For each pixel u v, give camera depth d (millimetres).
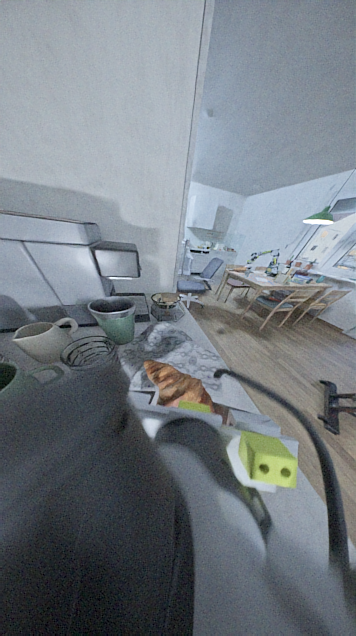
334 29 713
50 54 246
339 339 1925
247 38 785
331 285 2163
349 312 2010
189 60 284
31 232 228
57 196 370
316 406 1049
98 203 401
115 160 352
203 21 261
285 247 2705
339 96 1010
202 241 3981
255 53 842
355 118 1154
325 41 757
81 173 353
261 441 101
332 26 704
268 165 1995
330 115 1157
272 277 1992
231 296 2913
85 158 338
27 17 223
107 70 269
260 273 2242
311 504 170
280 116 1225
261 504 70
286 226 2689
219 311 2241
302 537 150
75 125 302
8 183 334
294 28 727
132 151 349
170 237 520
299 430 896
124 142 336
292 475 87
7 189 340
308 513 164
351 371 1413
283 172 2127
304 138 1430
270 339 1733
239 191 3174
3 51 235
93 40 247
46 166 331
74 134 310
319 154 1633
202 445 83
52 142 310
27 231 226
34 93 267
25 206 368
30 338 241
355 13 658
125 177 378
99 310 315
